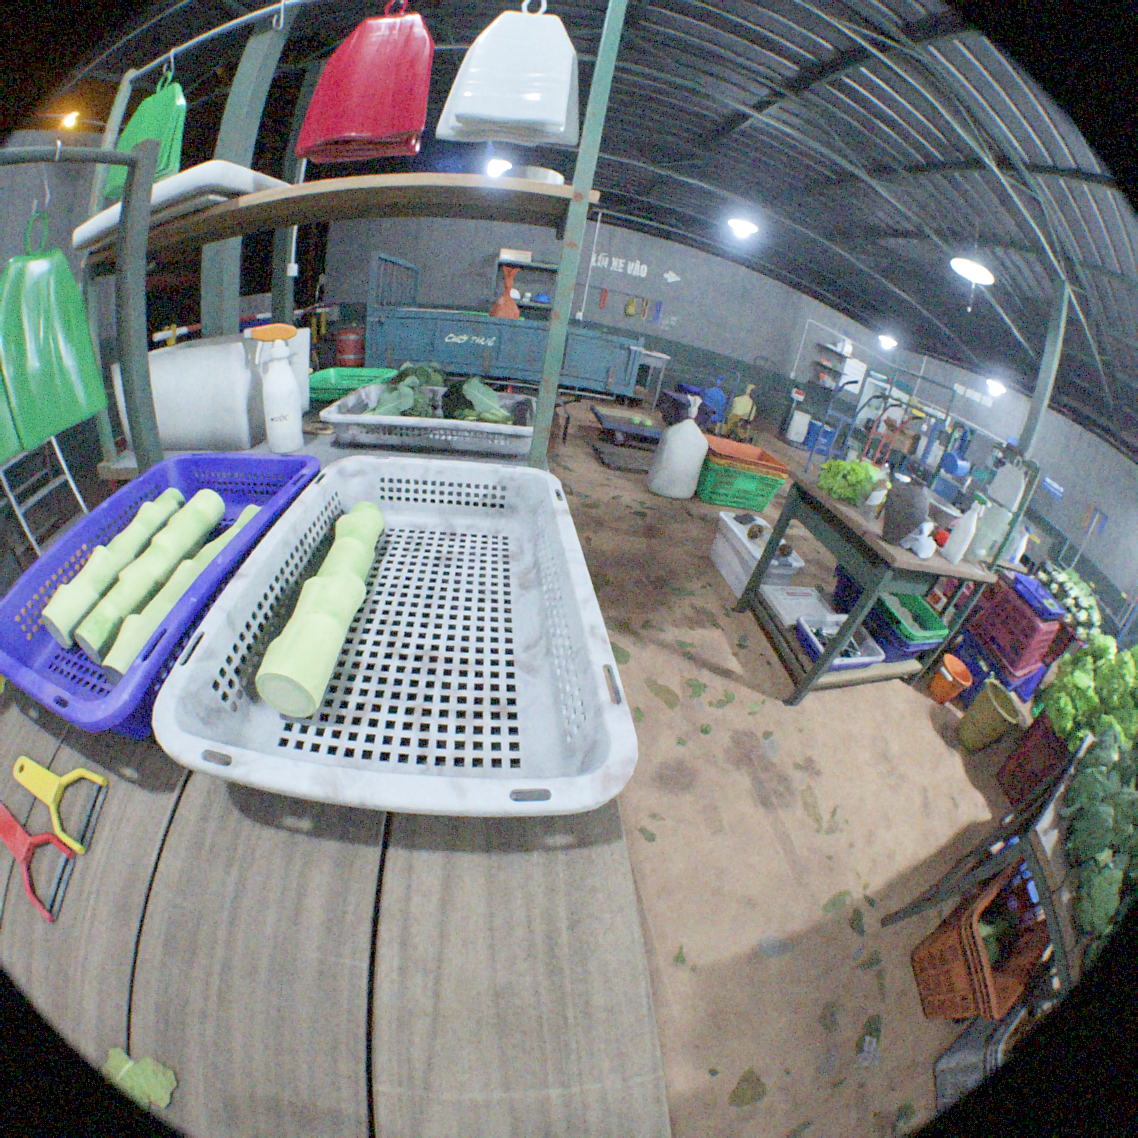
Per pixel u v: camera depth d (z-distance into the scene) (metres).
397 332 2.194
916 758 1.081
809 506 1.391
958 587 1.312
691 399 2.455
